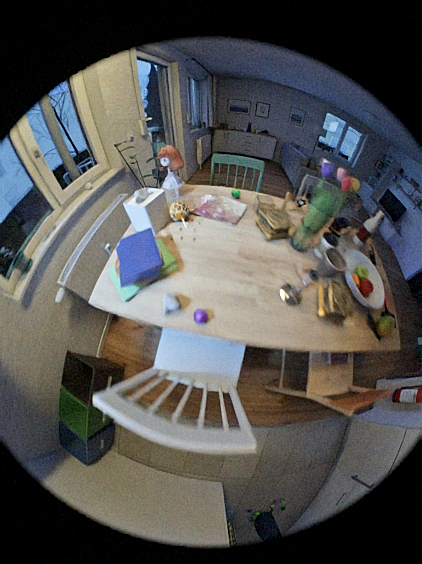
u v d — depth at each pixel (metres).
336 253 0.451
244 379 0.987
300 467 0.549
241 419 0.307
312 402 0.856
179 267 0.513
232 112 1.910
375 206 1.926
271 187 2.144
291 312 0.444
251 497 0.425
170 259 0.506
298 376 0.970
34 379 0.357
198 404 0.908
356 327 0.409
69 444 0.374
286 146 2.026
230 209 0.646
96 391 0.620
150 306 0.454
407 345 0.878
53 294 0.560
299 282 0.491
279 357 1.048
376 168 1.458
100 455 0.498
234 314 0.444
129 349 1.070
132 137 0.691
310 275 0.342
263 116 1.835
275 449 0.696
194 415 0.868
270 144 2.348
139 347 1.081
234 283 0.487
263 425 0.813
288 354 1.054
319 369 0.544
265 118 1.880
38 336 0.446
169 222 0.617
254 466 0.630
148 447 0.711
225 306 0.455
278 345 0.402
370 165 1.565
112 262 0.530
